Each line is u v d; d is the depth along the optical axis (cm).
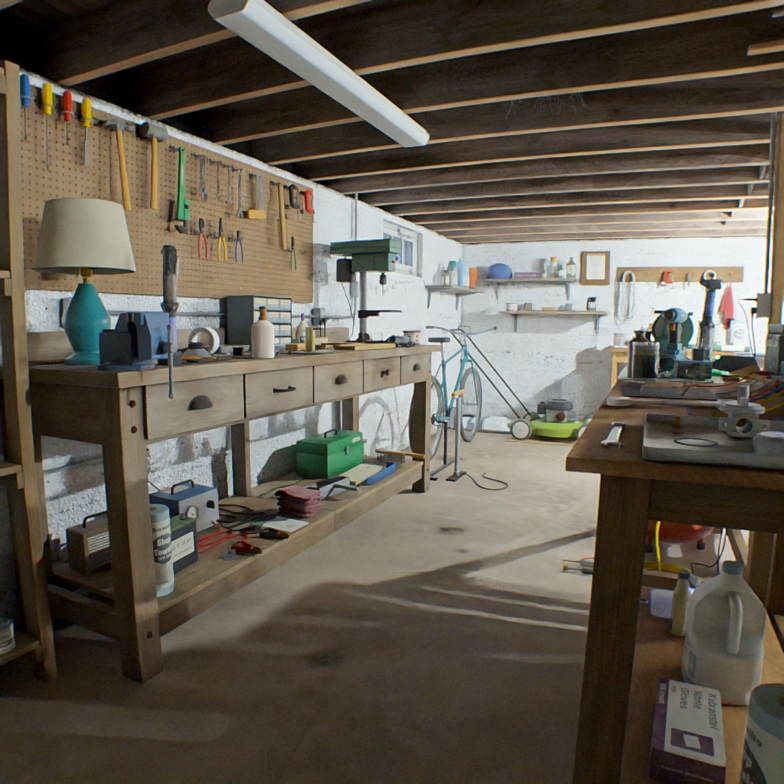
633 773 98.7
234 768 127.5
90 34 178.3
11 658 146.1
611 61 188.4
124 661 160.1
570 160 309.8
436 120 257.3
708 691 111.9
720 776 91.8
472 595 220.8
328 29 186.9
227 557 204.2
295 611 206.6
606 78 189.8
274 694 156.8
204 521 228.7
